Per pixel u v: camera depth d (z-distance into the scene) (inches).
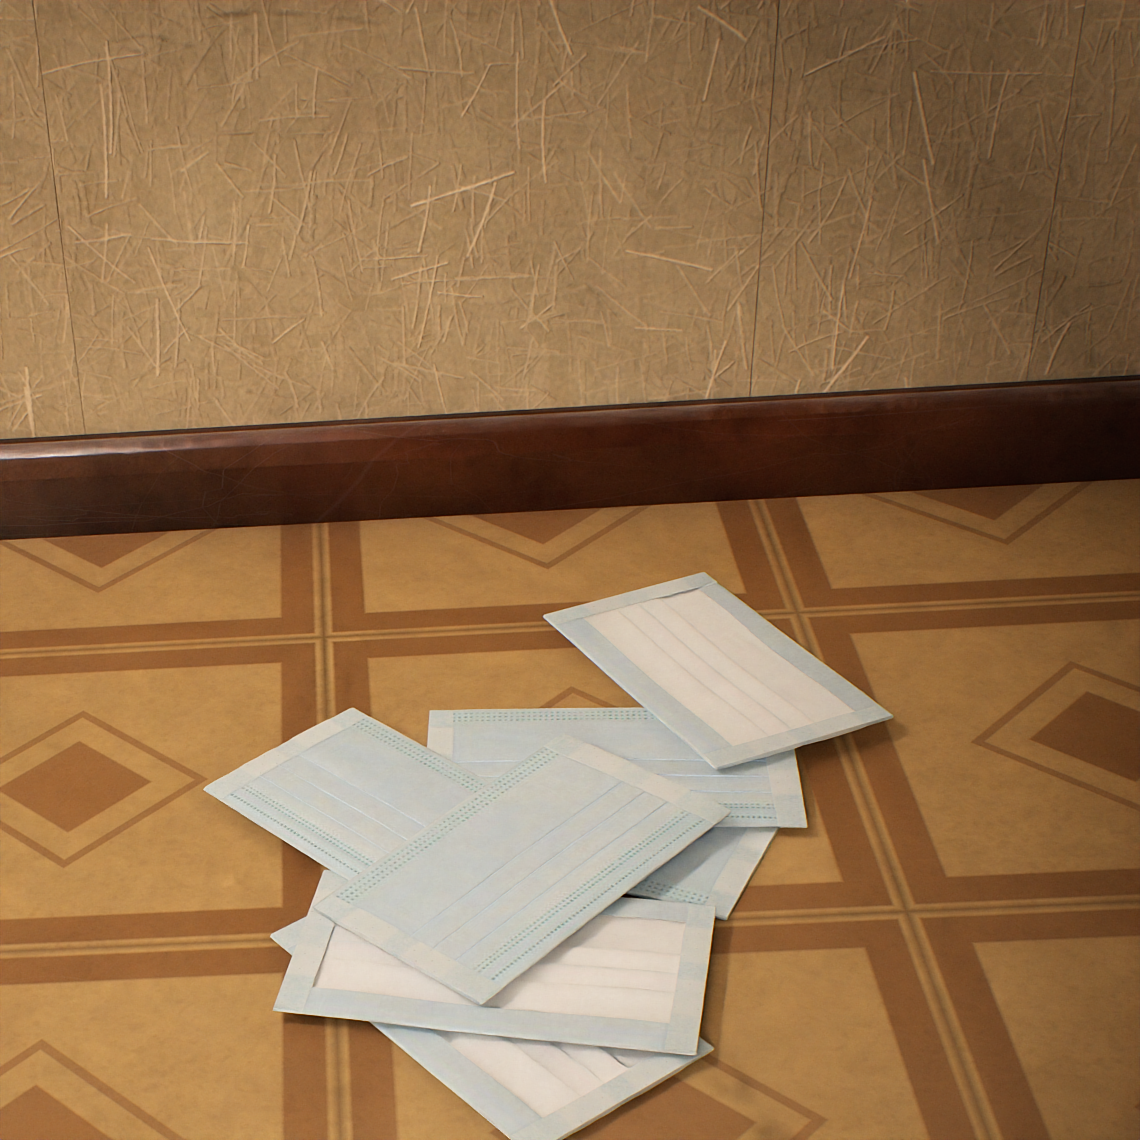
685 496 49.60
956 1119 33.71
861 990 36.21
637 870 38.17
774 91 44.70
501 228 46.50
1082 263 46.77
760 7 43.72
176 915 39.04
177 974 37.74
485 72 44.56
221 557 49.18
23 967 38.17
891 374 48.34
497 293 47.36
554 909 37.44
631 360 48.24
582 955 36.89
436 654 45.34
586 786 40.23
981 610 45.25
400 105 44.98
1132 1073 34.24
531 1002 36.11
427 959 36.67
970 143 45.27
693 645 44.58
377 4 43.79
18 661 46.25
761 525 48.66
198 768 42.64
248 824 41.06
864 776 40.94
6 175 45.97
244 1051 36.06
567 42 44.18
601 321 47.71
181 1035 36.48
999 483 49.29
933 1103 34.02
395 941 37.10
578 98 44.84
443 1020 35.78
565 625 45.58
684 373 48.40
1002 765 40.91
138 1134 34.68
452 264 46.98
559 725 42.46
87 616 47.53
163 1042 36.37
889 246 46.61
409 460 49.16
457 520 49.79
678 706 42.47
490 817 39.63
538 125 45.18
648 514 49.41
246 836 40.77
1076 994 35.77
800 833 39.69
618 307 47.51
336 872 39.07
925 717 42.33
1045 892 37.89
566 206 46.19
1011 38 44.00
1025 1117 33.64
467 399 48.84
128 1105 35.22
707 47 44.20
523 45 44.22
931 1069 34.62
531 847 38.83
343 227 46.53
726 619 45.33
